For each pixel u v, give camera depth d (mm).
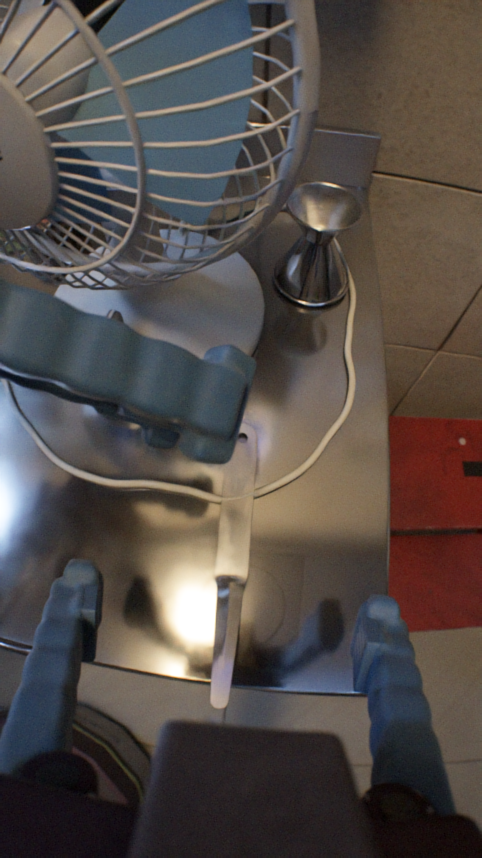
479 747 827
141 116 95
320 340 313
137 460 278
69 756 78
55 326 105
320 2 244
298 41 91
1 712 762
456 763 816
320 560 249
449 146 339
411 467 631
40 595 243
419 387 762
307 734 61
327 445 279
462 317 566
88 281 308
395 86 298
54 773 72
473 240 437
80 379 109
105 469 276
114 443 284
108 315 261
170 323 283
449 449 640
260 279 338
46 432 288
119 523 262
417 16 239
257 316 303
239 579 242
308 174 385
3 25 74
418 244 462
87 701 916
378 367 302
